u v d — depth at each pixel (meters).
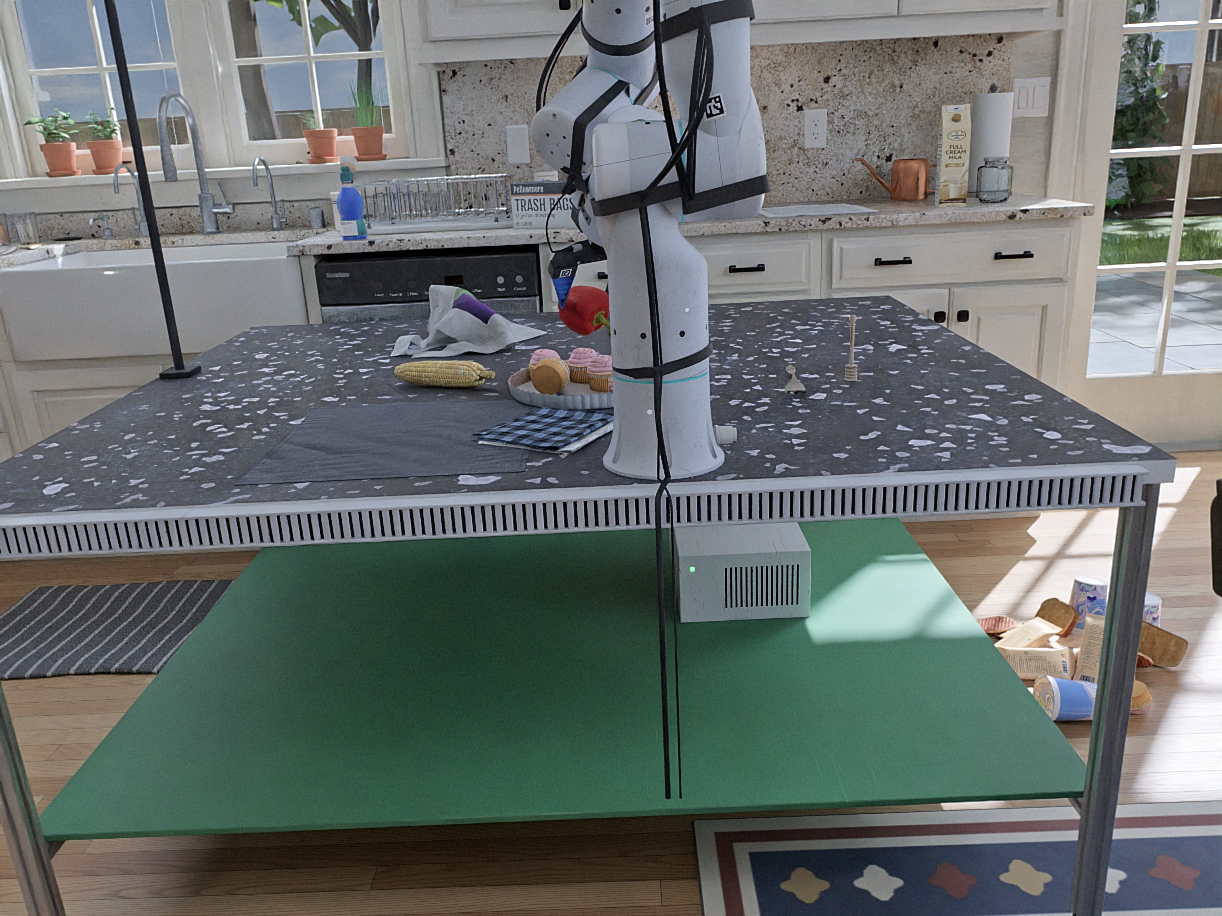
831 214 2.668
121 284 2.639
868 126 3.090
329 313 2.669
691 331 1.197
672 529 1.162
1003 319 2.678
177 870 1.679
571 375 1.724
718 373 1.746
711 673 1.766
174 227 3.203
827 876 1.583
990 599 2.471
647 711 1.660
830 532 2.347
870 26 2.723
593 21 1.293
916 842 1.647
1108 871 1.562
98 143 3.069
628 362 1.213
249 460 1.390
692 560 1.910
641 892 1.577
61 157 3.097
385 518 1.197
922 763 1.489
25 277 2.635
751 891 1.560
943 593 2.017
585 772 1.509
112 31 1.750
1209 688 2.047
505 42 2.742
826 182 3.145
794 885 1.567
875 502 1.194
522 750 1.571
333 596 2.147
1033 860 1.594
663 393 1.209
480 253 2.672
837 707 1.643
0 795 1.370
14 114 3.150
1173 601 2.414
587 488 1.217
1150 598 2.183
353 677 1.814
